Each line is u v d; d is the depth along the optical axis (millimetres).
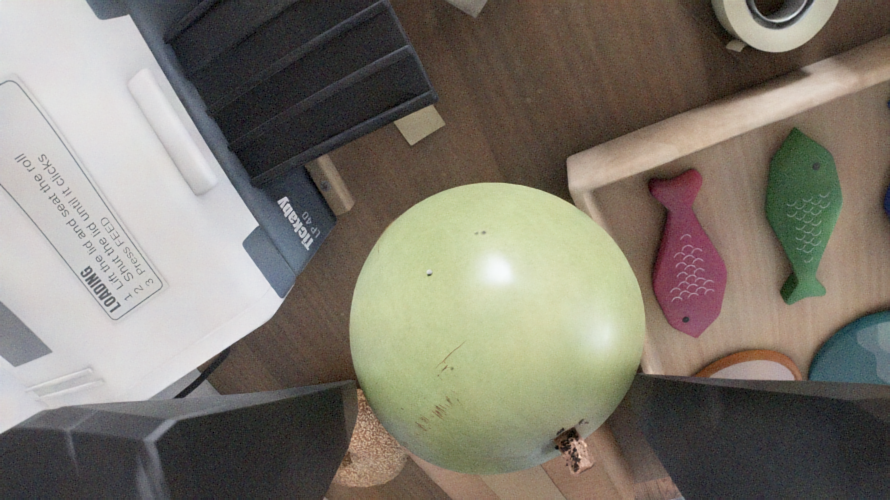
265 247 231
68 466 54
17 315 185
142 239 191
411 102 198
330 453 108
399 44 189
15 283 176
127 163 180
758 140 227
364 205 297
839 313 272
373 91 202
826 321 277
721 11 193
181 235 197
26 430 53
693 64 220
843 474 56
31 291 178
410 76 196
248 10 189
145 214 189
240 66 204
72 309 187
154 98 176
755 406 75
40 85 159
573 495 339
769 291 274
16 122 159
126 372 204
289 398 90
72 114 166
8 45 152
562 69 235
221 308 212
